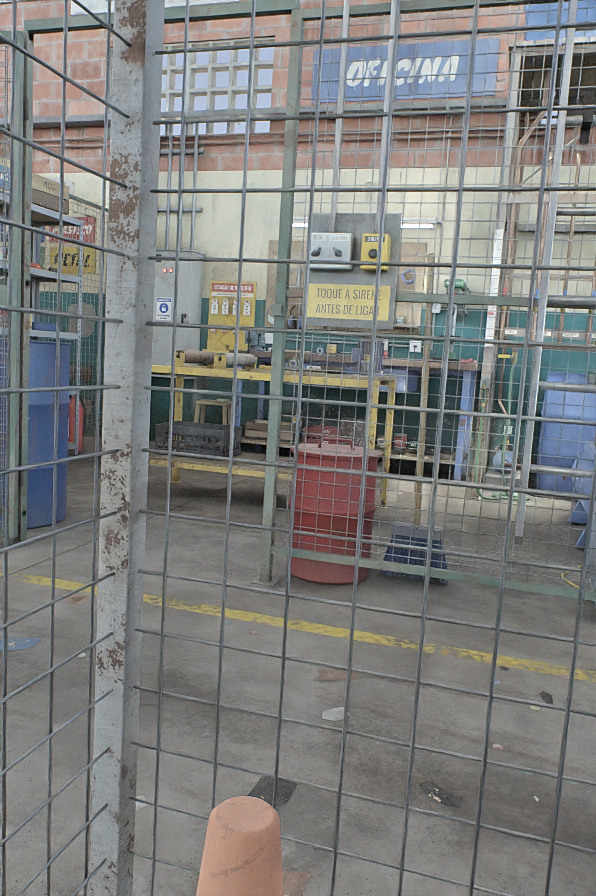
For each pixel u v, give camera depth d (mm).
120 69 765
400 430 6116
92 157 6714
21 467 661
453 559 3334
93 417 6978
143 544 855
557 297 2346
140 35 755
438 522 4092
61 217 685
